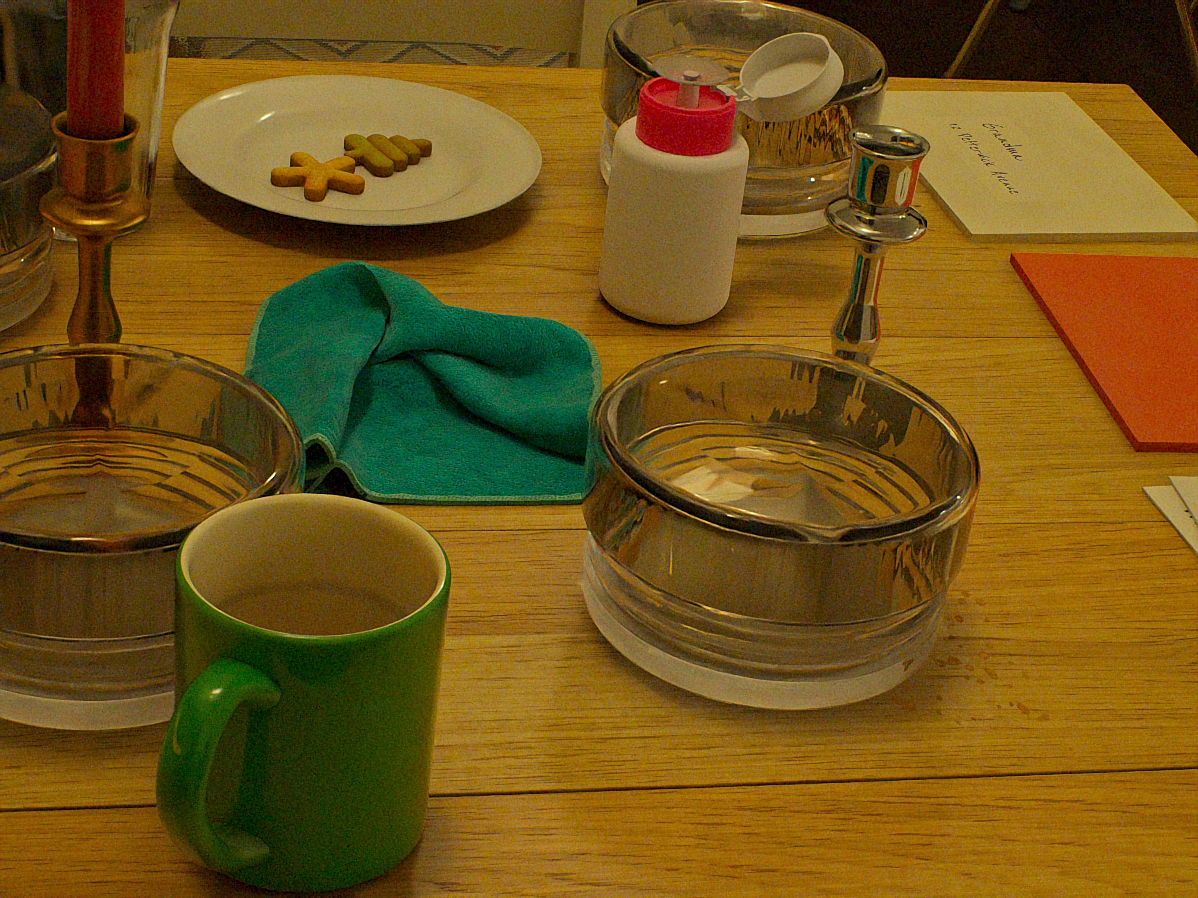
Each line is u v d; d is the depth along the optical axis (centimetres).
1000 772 85.1
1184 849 82.4
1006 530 99.3
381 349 101.9
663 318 111.0
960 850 81.1
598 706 86.0
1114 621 94.2
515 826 79.8
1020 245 123.5
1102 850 81.9
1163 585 96.9
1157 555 98.8
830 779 83.8
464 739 83.6
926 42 368.4
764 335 112.0
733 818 81.4
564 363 105.0
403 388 102.0
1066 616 94.2
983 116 136.9
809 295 116.1
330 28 152.5
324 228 116.9
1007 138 134.4
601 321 111.5
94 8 89.2
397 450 99.3
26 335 104.8
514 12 153.8
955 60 346.7
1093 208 127.3
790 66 112.7
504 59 342.9
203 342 105.9
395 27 153.4
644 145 108.5
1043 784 84.7
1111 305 117.4
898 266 119.9
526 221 119.9
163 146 123.1
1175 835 83.0
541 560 93.7
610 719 85.4
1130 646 92.8
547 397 102.8
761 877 78.9
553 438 99.5
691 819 81.1
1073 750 86.7
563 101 133.7
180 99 128.5
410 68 135.5
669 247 109.2
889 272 119.2
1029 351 113.4
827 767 84.3
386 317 104.5
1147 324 116.0
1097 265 121.2
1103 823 83.2
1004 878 80.1
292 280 111.8
